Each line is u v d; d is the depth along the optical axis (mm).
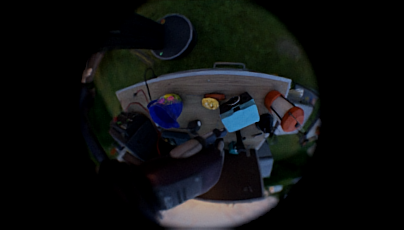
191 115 359
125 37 219
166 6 410
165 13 480
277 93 185
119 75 1137
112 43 167
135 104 412
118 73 1104
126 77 1140
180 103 273
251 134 355
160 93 326
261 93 235
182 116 375
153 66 961
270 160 664
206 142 87
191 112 350
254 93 243
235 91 258
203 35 646
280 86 195
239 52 681
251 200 170
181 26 455
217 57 770
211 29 590
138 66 978
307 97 413
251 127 330
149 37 391
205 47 722
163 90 314
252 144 401
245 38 564
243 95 239
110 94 1643
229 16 447
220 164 69
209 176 57
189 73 255
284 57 505
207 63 841
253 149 420
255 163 336
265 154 755
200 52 778
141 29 285
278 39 413
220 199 216
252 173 292
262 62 660
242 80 231
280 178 1134
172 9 446
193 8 438
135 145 317
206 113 336
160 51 620
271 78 193
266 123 249
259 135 338
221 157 72
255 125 312
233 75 229
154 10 432
